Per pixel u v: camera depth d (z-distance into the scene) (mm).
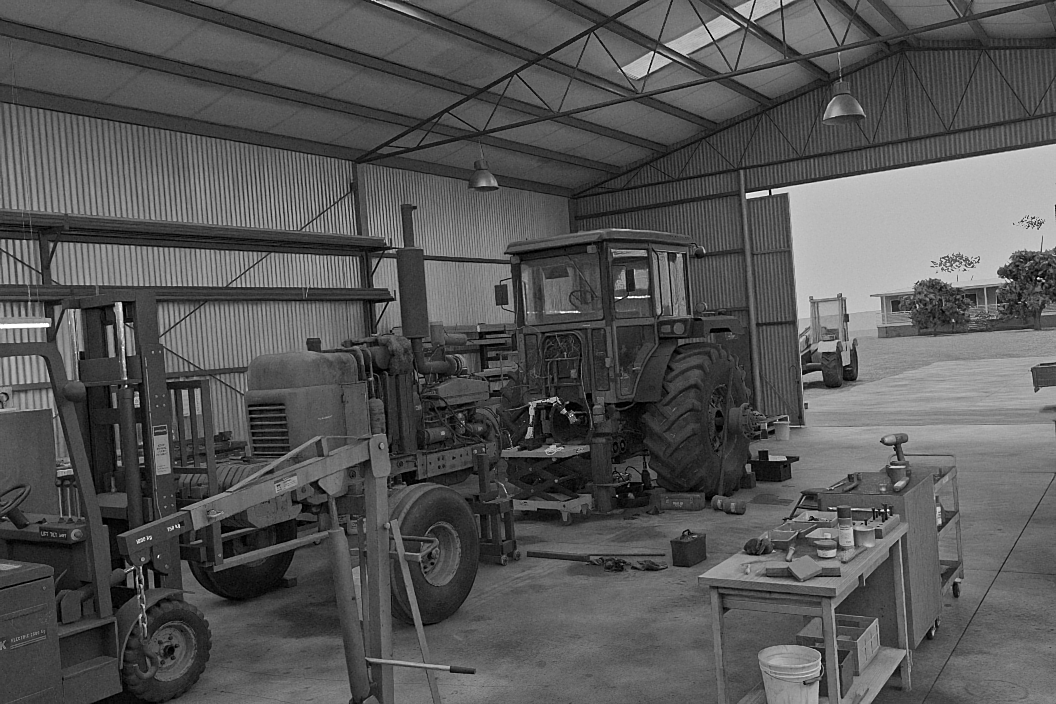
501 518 10288
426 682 5473
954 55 15563
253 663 6062
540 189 18791
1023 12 13541
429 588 6531
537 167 17664
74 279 10622
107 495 5906
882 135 16271
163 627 5463
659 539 8818
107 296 5788
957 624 5785
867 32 14762
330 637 6501
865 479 5528
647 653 5684
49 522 5395
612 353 10024
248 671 5911
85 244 10749
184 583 8485
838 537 4493
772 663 4230
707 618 6286
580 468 11765
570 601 6947
